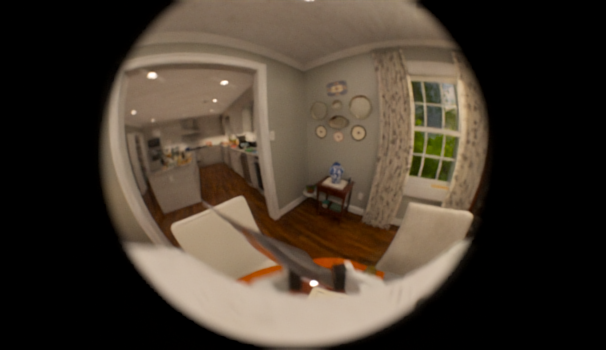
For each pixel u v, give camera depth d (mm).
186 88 1384
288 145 1617
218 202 1929
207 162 4468
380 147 1041
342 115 1416
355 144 1380
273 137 1404
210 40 581
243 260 464
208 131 4565
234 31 612
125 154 268
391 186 1020
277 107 1389
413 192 878
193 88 1506
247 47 889
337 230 1275
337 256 892
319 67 1434
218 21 414
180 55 442
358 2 287
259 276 302
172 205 1364
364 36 697
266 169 1375
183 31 315
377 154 1119
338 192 1285
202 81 1399
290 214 1695
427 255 187
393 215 985
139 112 1065
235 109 3282
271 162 1402
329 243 1090
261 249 116
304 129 1833
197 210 1570
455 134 445
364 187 1383
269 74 1210
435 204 653
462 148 342
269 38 841
